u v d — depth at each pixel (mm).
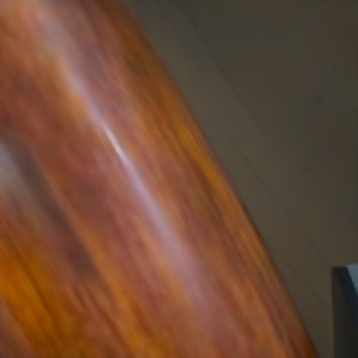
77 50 90
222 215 100
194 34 142
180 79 145
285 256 150
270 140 144
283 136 144
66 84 89
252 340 101
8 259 93
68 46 90
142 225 93
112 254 92
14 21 88
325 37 137
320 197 145
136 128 93
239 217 103
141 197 93
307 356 109
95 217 91
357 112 139
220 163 106
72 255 92
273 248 150
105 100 91
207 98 145
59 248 91
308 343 112
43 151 89
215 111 145
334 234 147
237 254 101
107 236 92
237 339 99
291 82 141
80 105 90
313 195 145
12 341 98
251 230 106
